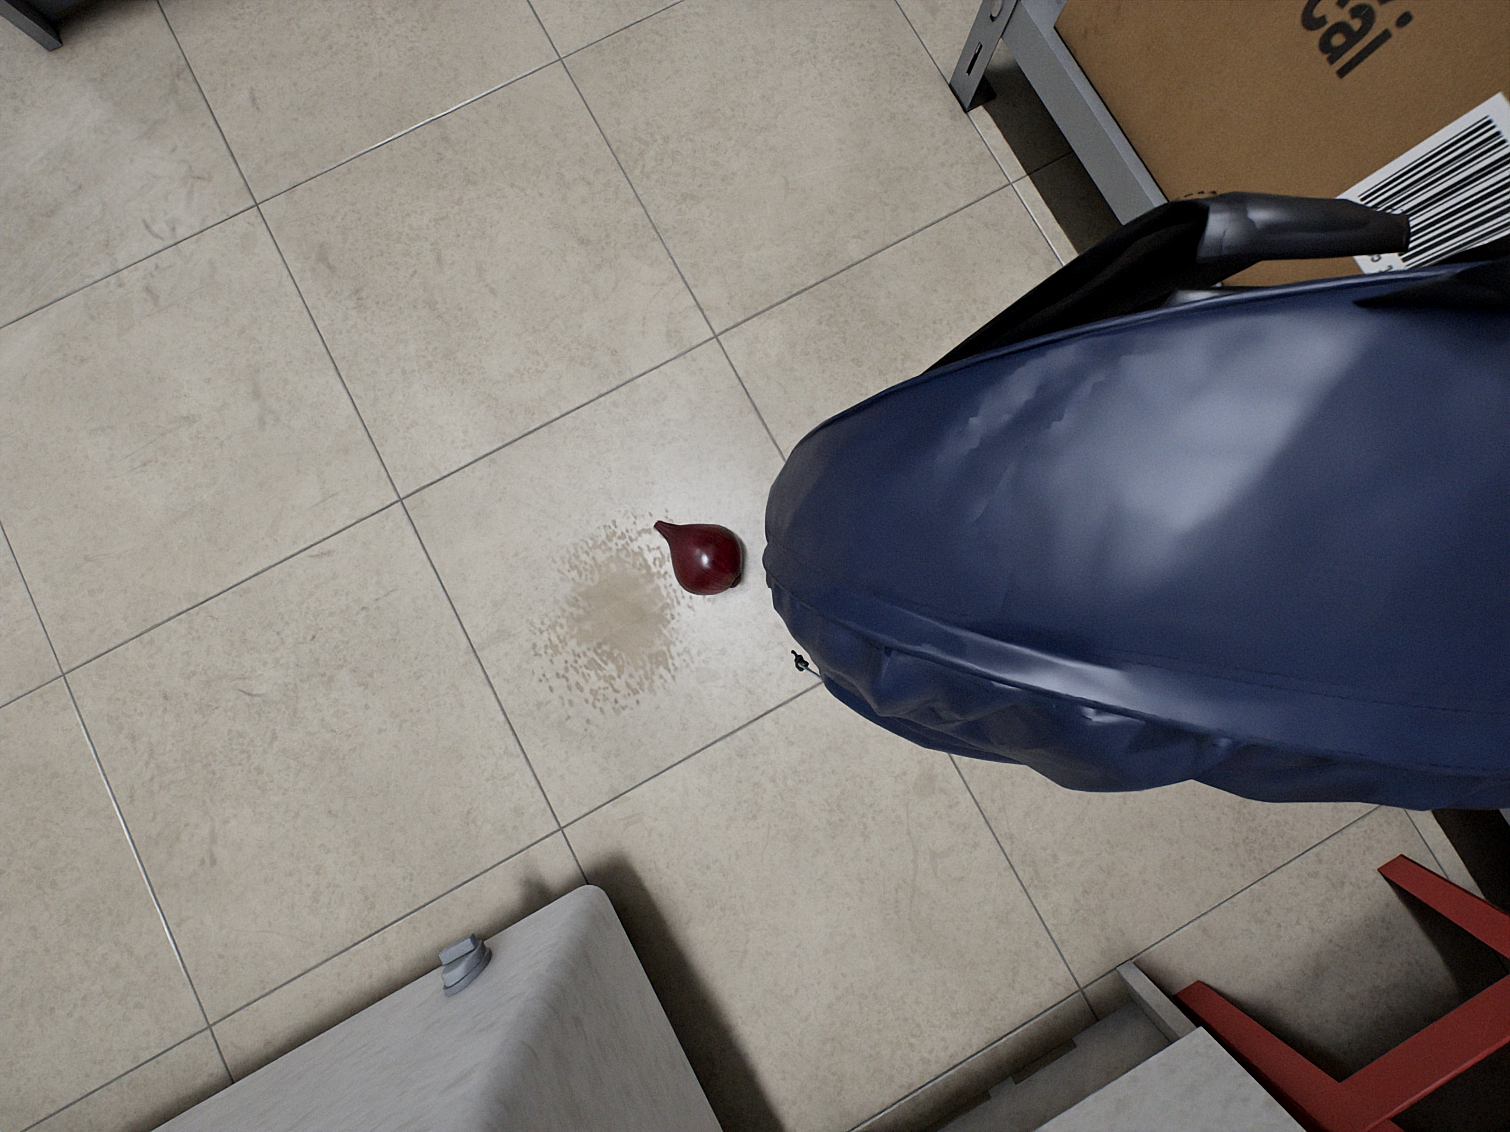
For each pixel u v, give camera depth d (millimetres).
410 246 497
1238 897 446
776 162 507
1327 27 281
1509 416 87
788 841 448
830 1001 437
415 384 484
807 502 196
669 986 437
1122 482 110
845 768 454
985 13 443
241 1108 331
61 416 479
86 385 482
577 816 449
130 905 440
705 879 445
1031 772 455
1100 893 446
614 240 499
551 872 445
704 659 462
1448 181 270
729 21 521
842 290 495
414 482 476
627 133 509
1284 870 448
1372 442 93
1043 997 438
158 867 443
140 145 505
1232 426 100
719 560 397
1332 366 93
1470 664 102
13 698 456
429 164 505
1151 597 110
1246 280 375
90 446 477
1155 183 399
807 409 484
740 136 509
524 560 470
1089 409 115
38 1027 431
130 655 460
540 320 491
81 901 441
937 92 515
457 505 474
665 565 470
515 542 471
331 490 475
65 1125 425
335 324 489
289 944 438
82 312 489
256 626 463
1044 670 128
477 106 511
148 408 481
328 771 452
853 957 440
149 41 515
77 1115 425
